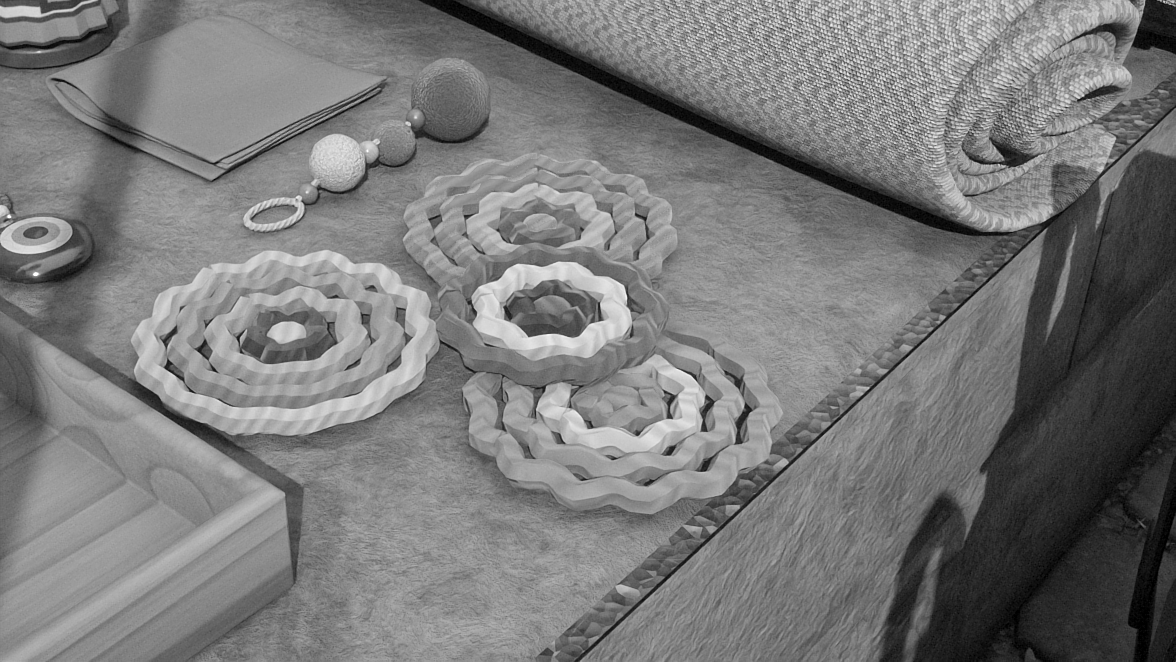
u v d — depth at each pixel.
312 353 0.545
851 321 0.583
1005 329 0.638
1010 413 0.686
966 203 0.606
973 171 0.626
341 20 0.770
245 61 0.712
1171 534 0.892
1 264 0.581
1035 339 0.676
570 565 0.479
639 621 0.470
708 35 0.634
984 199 0.636
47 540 0.465
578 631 0.463
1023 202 0.638
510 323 0.541
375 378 0.535
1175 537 0.890
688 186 0.654
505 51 0.748
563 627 0.463
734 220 0.634
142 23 0.761
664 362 0.542
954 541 0.691
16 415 0.510
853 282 0.603
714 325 0.578
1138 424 0.896
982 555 0.740
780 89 0.621
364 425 0.527
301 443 0.519
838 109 0.606
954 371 0.607
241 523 0.436
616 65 0.681
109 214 0.625
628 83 0.726
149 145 0.663
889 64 0.583
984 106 0.581
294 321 0.556
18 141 0.669
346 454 0.515
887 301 0.594
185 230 0.617
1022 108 0.595
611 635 0.459
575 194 0.626
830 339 0.574
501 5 0.712
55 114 0.688
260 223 0.623
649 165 0.666
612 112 0.703
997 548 0.756
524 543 0.486
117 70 0.685
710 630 0.510
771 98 0.626
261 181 0.648
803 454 0.523
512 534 0.489
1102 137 0.673
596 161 0.649
